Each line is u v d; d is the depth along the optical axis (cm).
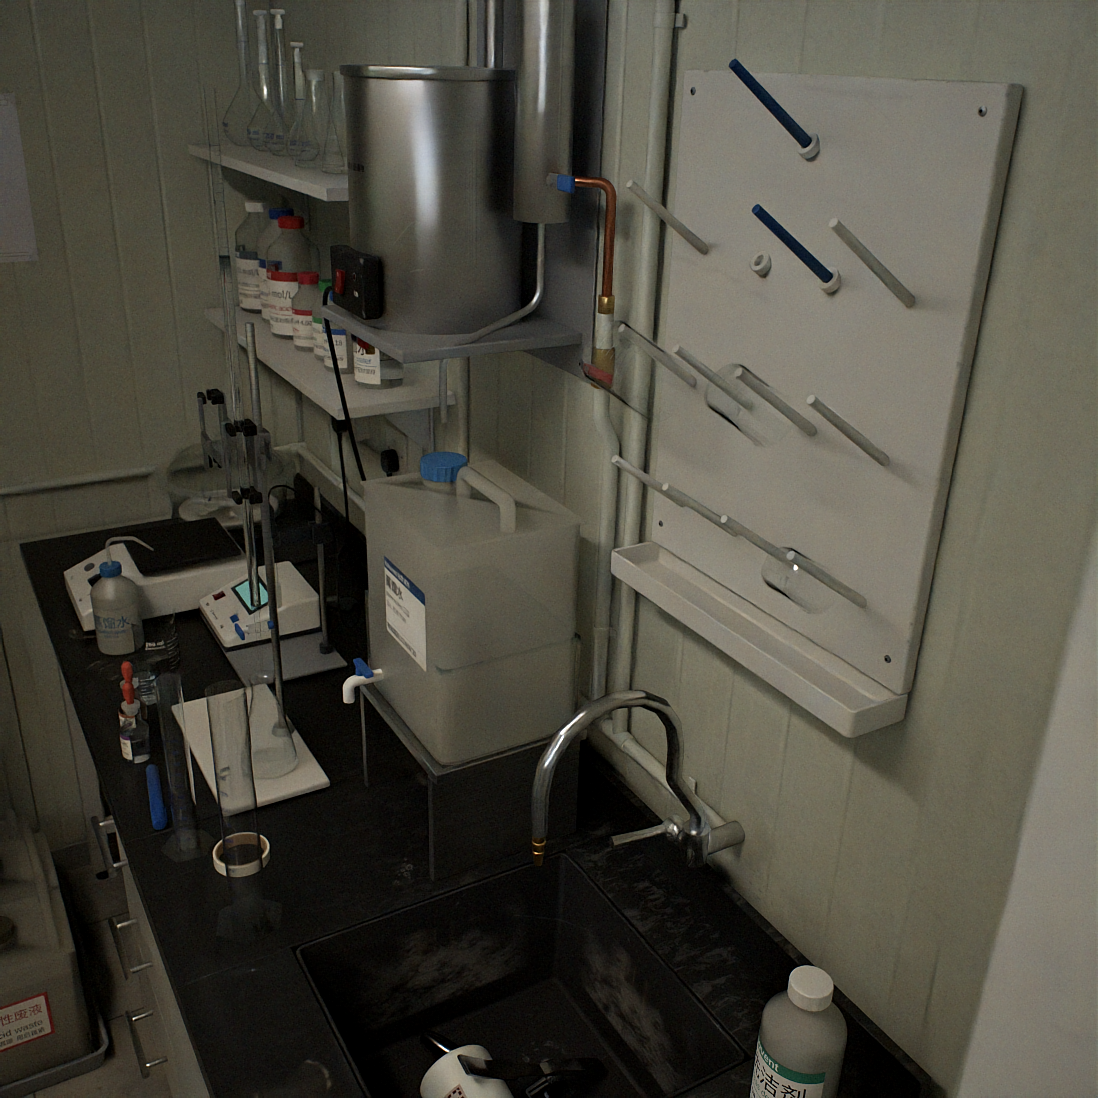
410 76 125.2
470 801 137.6
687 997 124.5
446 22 158.3
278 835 146.9
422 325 136.9
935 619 99.3
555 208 129.1
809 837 120.6
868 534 101.9
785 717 120.5
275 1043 116.3
